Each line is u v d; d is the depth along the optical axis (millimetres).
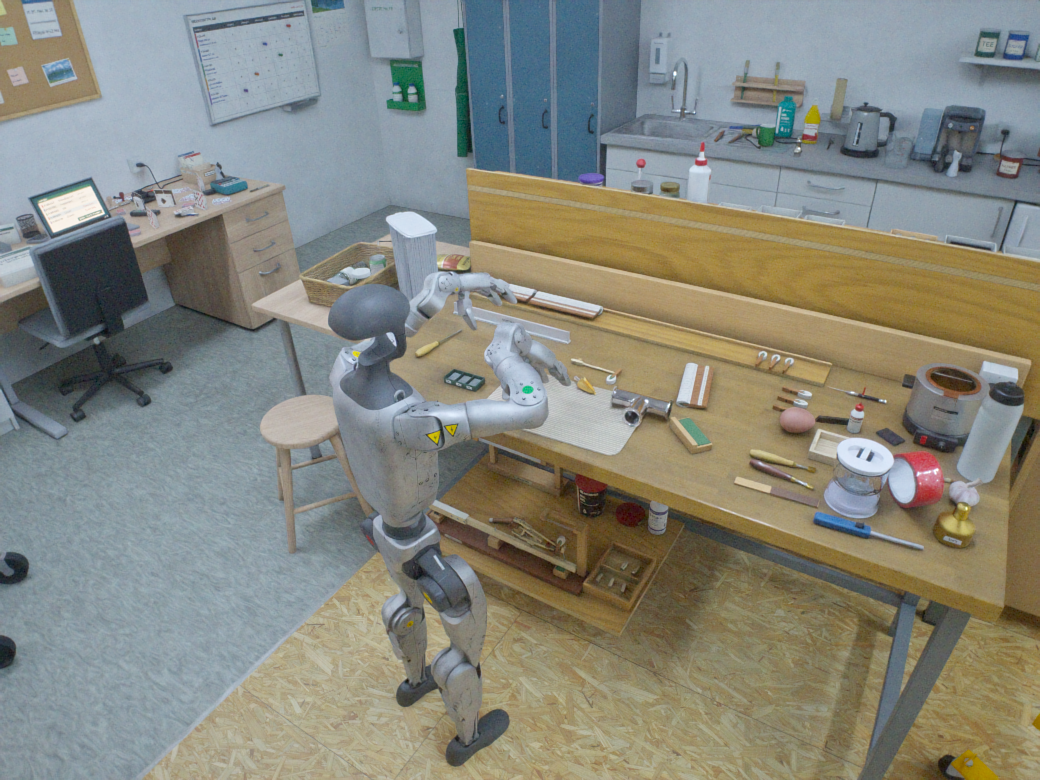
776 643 2069
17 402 3290
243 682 2021
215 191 3667
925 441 1493
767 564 2333
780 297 1830
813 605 2180
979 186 2881
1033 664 1948
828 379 1745
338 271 2593
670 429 1596
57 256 2740
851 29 3364
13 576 2356
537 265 2163
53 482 2828
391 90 5090
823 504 1369
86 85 3421
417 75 4892
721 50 3748
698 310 1937
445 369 1854
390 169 5479
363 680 2019
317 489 2744
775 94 3667
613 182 3864
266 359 3623
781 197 3408
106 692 1995
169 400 3327
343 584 2330
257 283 3788
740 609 2182
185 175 3856
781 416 1555
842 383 1728
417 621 1779
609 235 2019
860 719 1847
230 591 2317
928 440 1493
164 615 2236
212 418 3185
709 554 2383
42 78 3234
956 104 3277
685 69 3793
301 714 1930
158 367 3598
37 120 3280
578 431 1598
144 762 1812
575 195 2014
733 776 1738
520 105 4025
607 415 1646
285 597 2290
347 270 2538
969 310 1587
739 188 3500
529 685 1988
